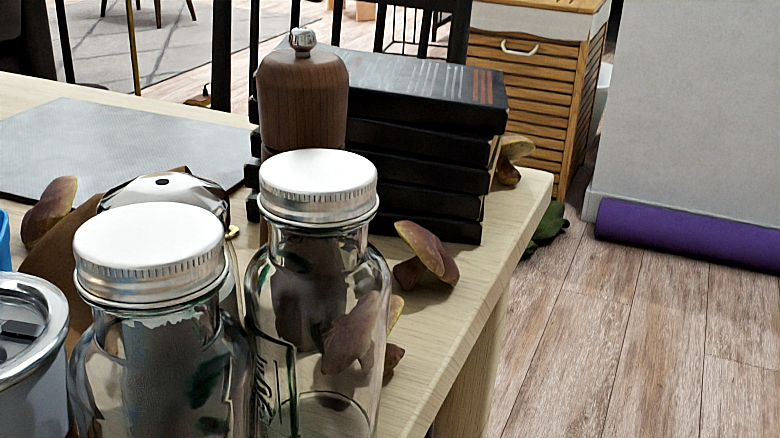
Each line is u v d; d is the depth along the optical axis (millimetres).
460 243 563
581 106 2328
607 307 1870
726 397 1573
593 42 2281
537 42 2204
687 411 1529
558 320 1809
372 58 599
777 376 1644
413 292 499
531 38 2205
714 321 1832
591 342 1733
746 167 2068
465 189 538
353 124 536
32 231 516
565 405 1532
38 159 659
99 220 256
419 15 4983
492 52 2267
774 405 1555
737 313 1868
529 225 611
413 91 528
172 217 260
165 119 764
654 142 2138
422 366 429
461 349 461
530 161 2359
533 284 1955
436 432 782
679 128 2096
